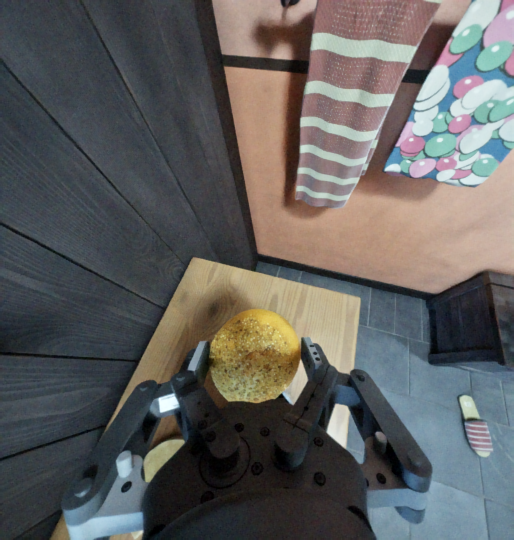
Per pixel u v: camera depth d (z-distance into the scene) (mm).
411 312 1286
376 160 645
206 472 82
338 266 1270
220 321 511
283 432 89
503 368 887
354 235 979
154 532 68
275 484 79
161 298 512
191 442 94
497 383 1106
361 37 356
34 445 305
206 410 102
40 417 304
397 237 913
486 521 889
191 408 104
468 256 896
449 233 815
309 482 79
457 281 1074
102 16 263
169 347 489
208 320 514
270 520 50
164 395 124
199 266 581
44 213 253
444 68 368
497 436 1010
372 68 388
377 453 95
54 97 238
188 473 82
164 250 482
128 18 293
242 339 160
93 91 273
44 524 350
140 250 412
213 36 472
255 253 1344
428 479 80
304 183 675
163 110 387
